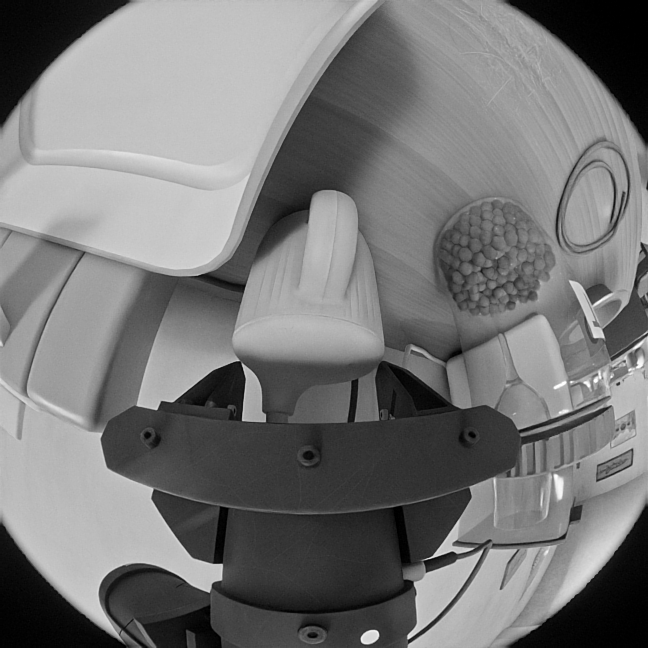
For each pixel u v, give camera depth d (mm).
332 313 84
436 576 176
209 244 78
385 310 225
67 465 85
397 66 53
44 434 81
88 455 104
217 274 186
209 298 230
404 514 53
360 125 84
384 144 92
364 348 91
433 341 282
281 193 122
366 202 126
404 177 108
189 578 90
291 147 97
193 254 78
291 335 83
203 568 104
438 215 127
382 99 70
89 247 59
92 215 61
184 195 89
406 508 55
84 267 59
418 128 81
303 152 100
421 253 157
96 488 94
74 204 56
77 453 98
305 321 81
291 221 114
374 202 125
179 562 97
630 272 92
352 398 191
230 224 73
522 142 66
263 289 94
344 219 73
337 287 81
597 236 90
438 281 182
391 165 103
